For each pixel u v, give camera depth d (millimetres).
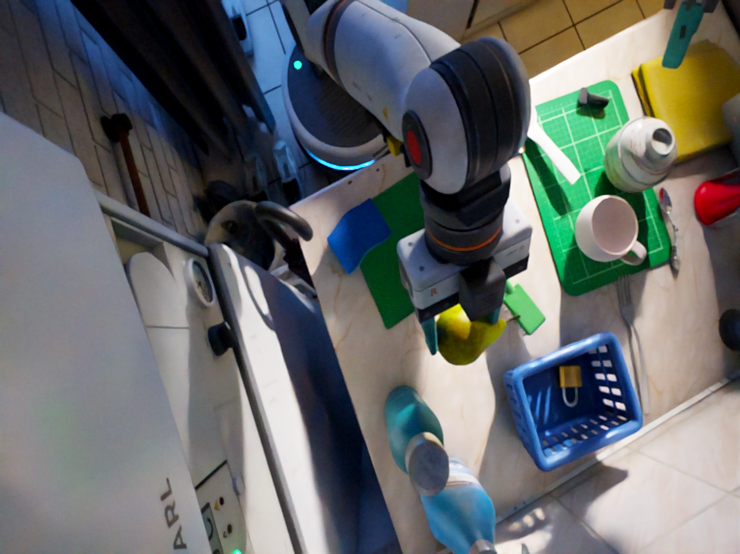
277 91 1612
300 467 536
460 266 277
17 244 167
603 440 506
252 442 434
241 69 1176
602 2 1675
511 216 290
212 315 444
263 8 1655
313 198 632
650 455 539
